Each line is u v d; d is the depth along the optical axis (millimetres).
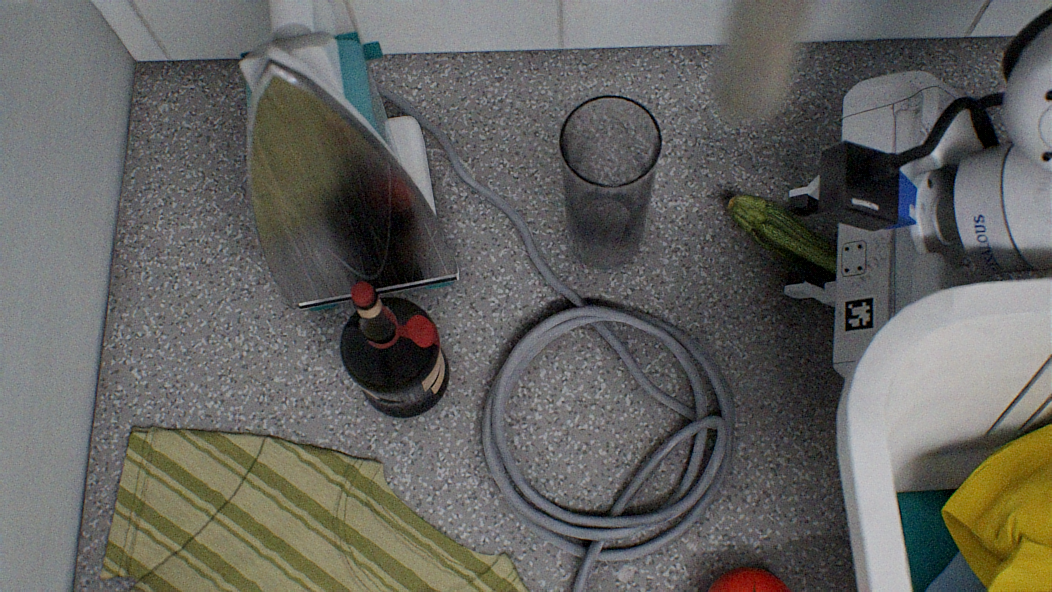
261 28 811
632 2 783
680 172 806
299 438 755
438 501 737
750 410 748
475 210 803
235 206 812
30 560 682
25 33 690
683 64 834
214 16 796
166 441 753
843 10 794
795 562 715
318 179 605
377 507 735
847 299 704
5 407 656
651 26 812
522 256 790
